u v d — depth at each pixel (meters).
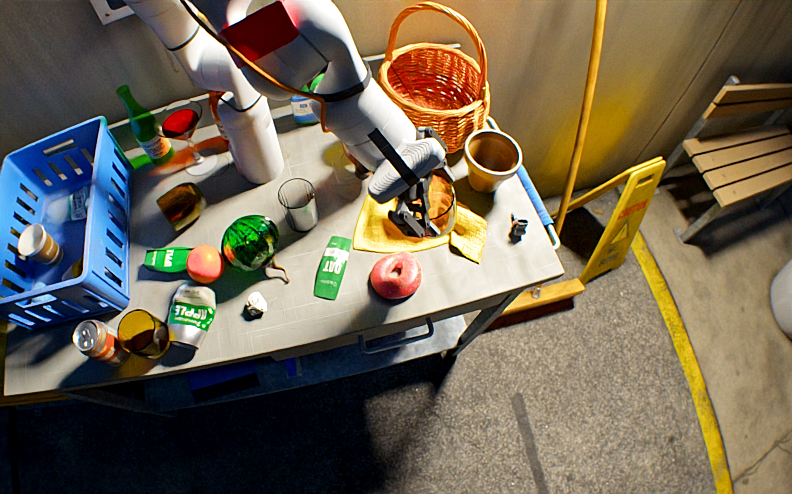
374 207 0.777
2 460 1.426
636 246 1.587
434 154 0.391
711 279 1.449
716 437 1.131
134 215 0.856
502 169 0.769
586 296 1.522
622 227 1.293
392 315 0.699
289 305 0.727
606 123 1.290
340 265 0.733
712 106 1.102
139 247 0.817
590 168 1.578
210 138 0.932
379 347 0.769
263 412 1.472
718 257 1.489
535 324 1.502
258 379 1.311
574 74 1.037
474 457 1.311
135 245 0.820
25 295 0.600
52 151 0.874
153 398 1.316
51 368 0.712
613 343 1.415
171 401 1.306
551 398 1.363
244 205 0.834
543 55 0.958
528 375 1.417
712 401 1.207
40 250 0.744
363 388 1.477
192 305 0.707
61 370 0.709
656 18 0.839
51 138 0.777
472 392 1.420
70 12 0.612
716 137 1.308
